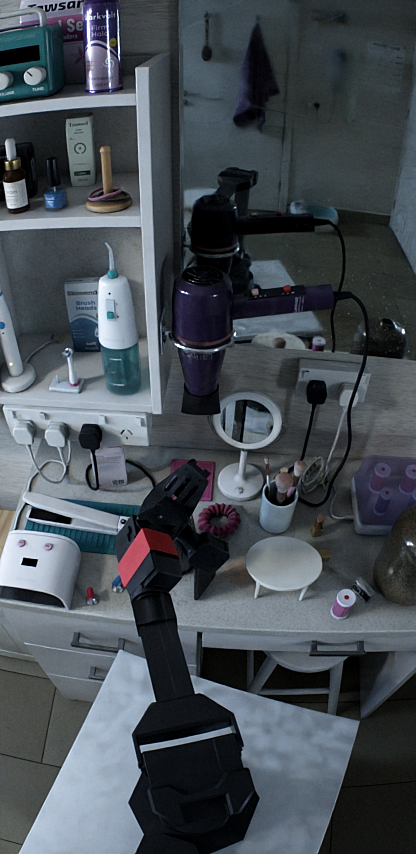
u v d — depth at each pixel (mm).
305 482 1180
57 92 584
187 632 1002
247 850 687
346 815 1283
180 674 518
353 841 1216
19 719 1509
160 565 593
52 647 1154
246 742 834
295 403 1137
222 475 1183
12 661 1655
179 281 750
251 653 1539
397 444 1196
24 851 666
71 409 956
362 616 958
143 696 897
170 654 538
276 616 965
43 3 535
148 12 603
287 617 963
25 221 674
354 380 1031
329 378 1034
